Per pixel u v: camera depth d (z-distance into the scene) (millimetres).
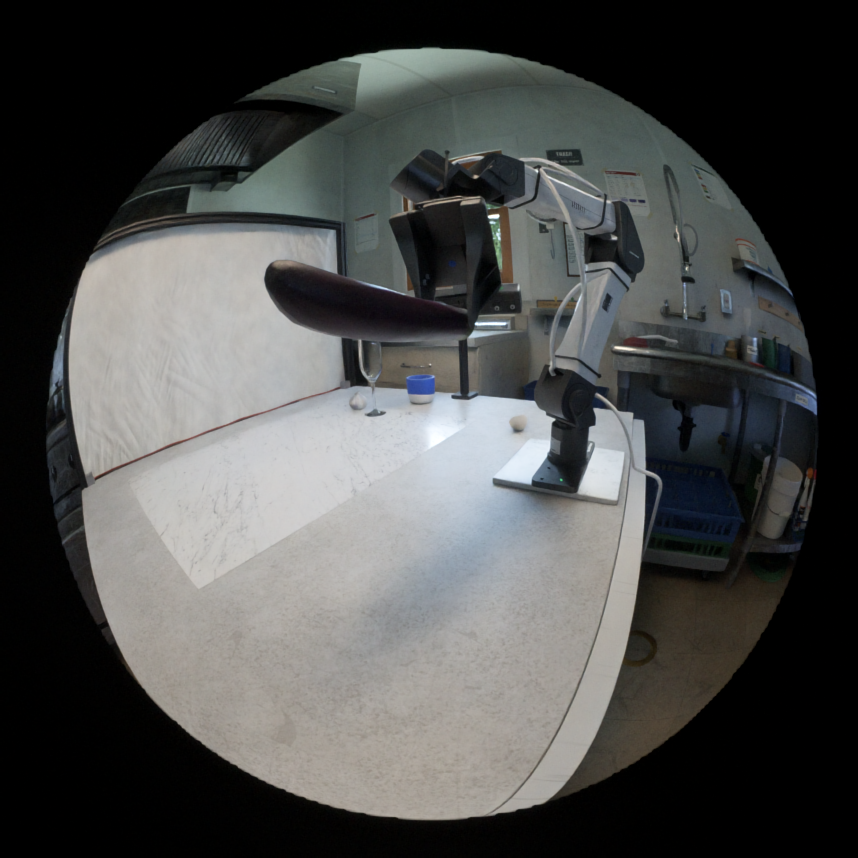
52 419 576
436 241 324
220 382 889
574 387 473
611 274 448
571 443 510
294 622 273
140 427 679
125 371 616
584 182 374
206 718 141
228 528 418
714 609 870
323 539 405
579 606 276
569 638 243
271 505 483
